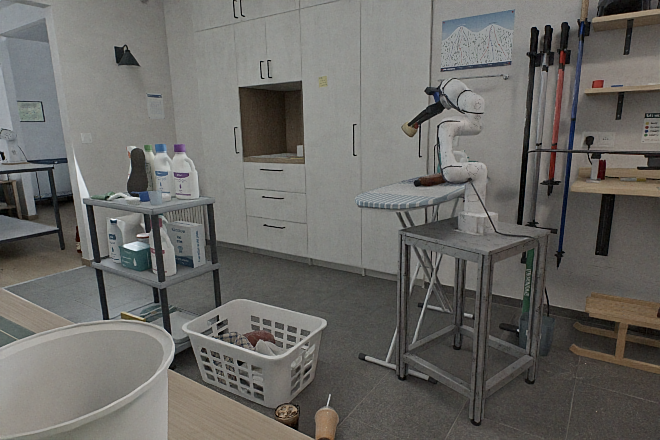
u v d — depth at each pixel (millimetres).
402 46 2724
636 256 2250
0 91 5408
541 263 1736
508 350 1921
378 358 2100
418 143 2790
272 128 3991
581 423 1615
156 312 2403
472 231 1684
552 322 2127
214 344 1792
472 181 1685
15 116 5431
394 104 2832
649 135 2118
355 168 3099
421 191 1889
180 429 222
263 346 1884
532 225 2383
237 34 3487
